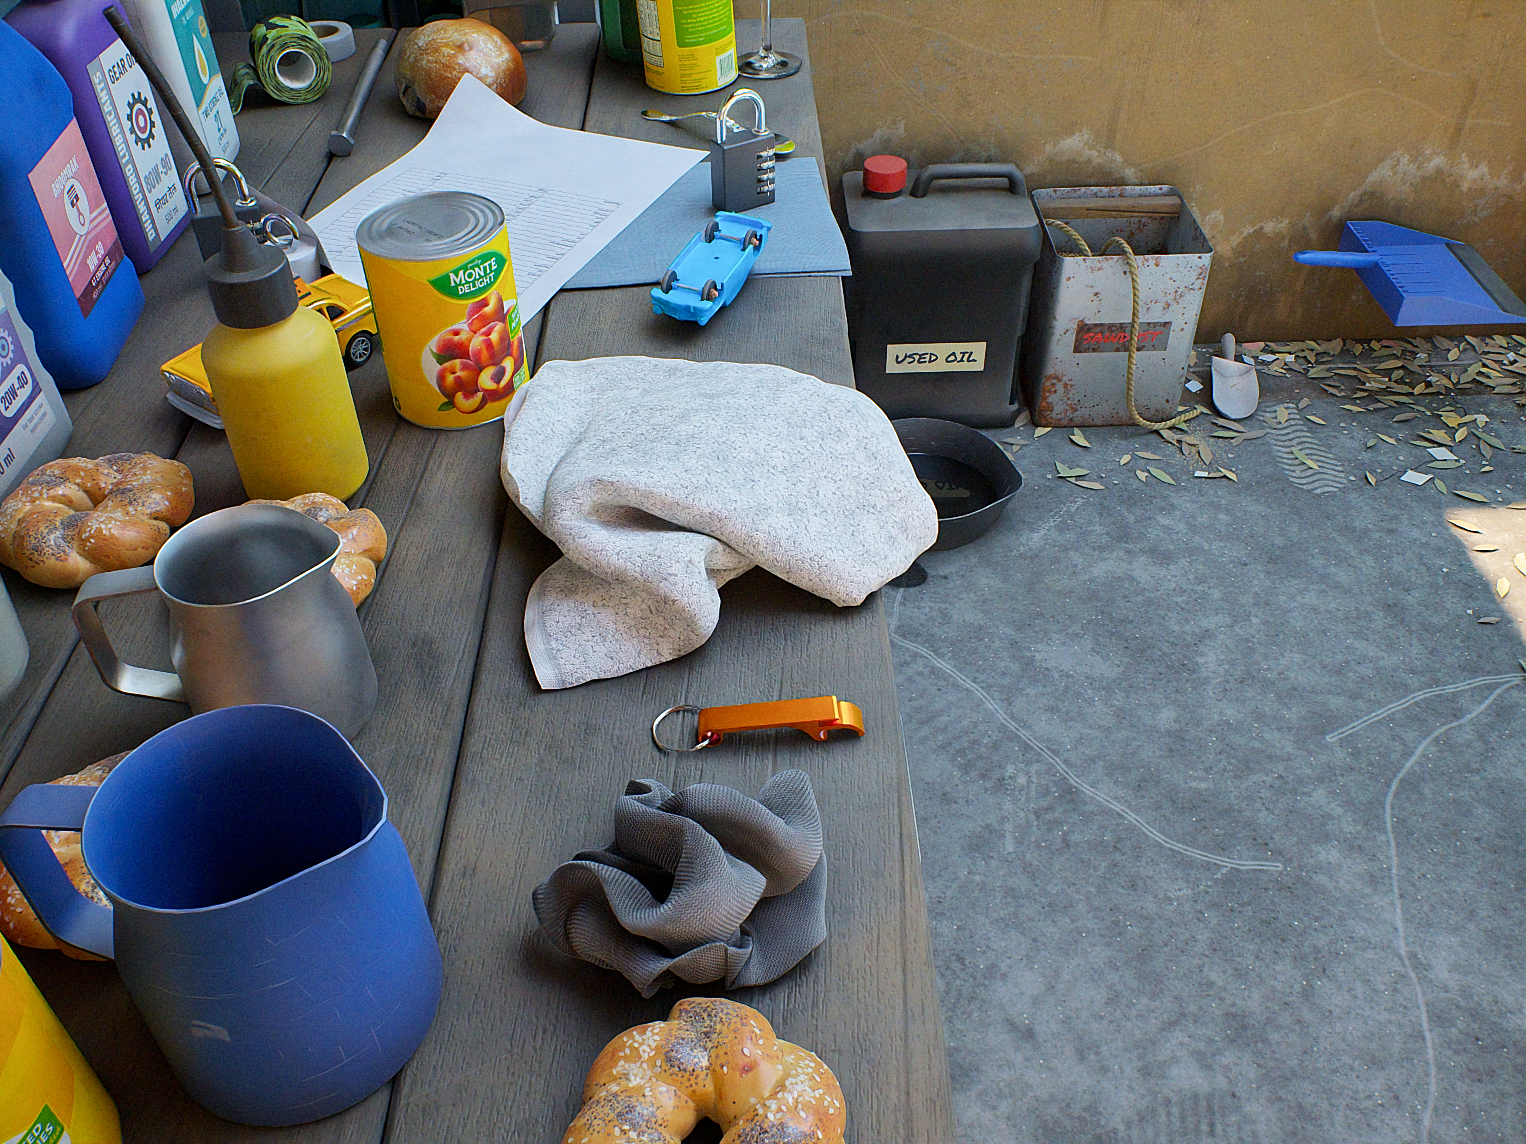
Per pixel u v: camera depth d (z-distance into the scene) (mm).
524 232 884
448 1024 451
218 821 450
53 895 438
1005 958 1402
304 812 461
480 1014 454
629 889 445
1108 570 1866
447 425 716
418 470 691
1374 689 1684
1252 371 2202
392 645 592
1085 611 1803
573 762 538
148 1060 443
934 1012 452
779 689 567
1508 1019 1338
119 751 547
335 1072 414
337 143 982
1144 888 1465
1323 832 1517
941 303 1980
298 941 383
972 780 1585
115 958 403
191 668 509
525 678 575
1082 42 1969
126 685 541
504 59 1023
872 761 536
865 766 534
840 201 2008
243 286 592
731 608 606
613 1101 400
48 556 608
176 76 888
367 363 770
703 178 943
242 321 603
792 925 468
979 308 1986
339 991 396
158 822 423
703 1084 408
